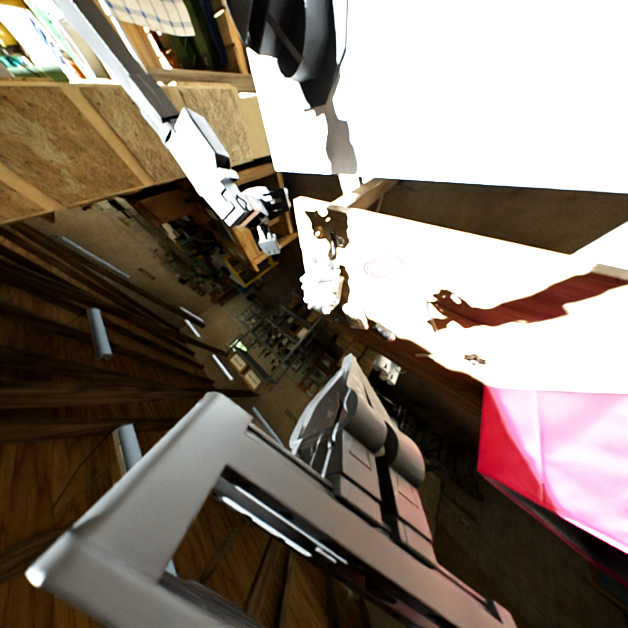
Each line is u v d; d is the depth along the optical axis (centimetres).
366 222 36.9
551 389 36.0
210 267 627.2
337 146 39.3
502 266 26.6
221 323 656.8
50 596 79.6
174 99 45.7
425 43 23.0
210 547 153.6
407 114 28.6
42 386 108.2
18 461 102.4
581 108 19.5
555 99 20.1
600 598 147.6
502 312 31.6
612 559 30.9
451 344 46.7
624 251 55.0
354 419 5.5
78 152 38.0
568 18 17.0
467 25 20.4
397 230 33.6
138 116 42.1
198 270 595.6
